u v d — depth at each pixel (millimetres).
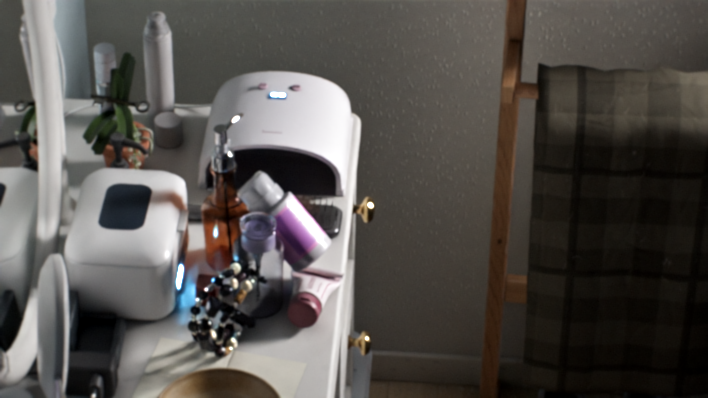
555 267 2851
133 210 2354
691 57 2984
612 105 2694
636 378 2973
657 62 2994
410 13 2970
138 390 2265
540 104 2698
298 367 2301
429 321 3332
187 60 3046
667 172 2735
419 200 3180
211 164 2605
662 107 2689
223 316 2247
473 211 3187
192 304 2387
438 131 3097
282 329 2354
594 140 2706
